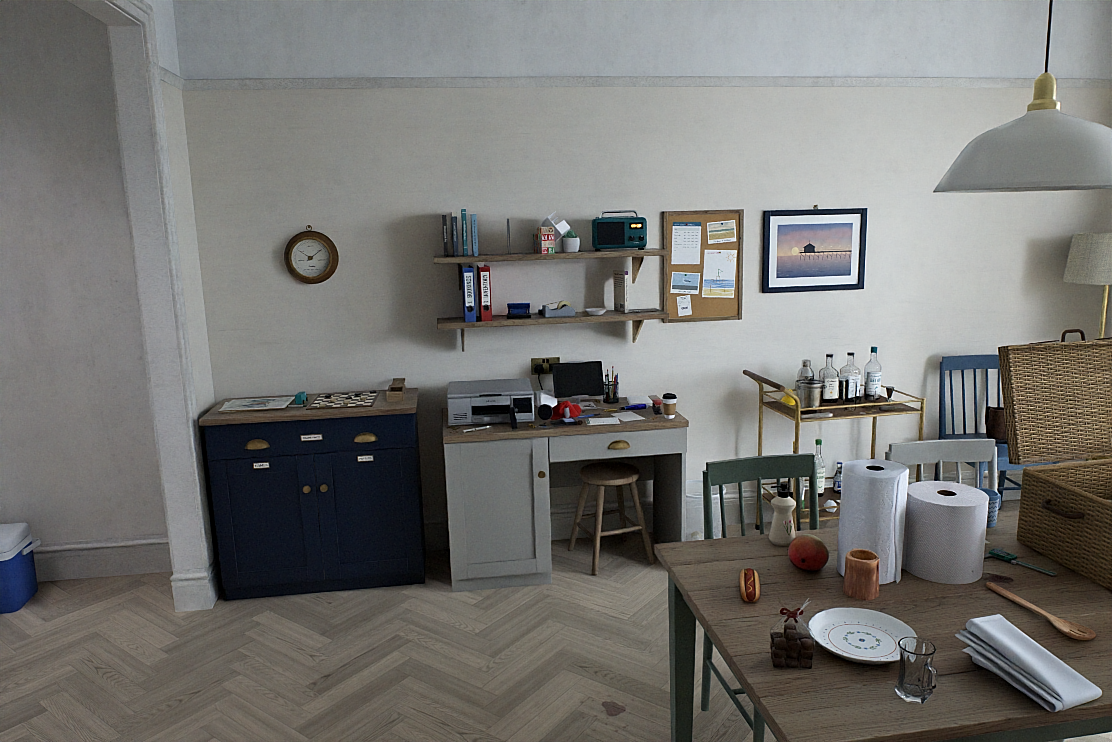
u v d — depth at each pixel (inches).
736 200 156.92
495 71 145.83
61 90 135.86
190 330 137.04
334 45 141.00
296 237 144.87
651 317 148.30
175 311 128.77
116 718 107.15
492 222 150.78
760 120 154.68
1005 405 86.15
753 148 155.50
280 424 135.15
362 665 119.02
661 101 151.23
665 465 153.94
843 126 157.33
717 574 80.20
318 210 145.77
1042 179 61.05
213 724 105.50
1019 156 62.69
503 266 152.61
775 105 154.57
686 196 155.31
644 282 157.24
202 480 136.33
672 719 89.41
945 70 158.28
